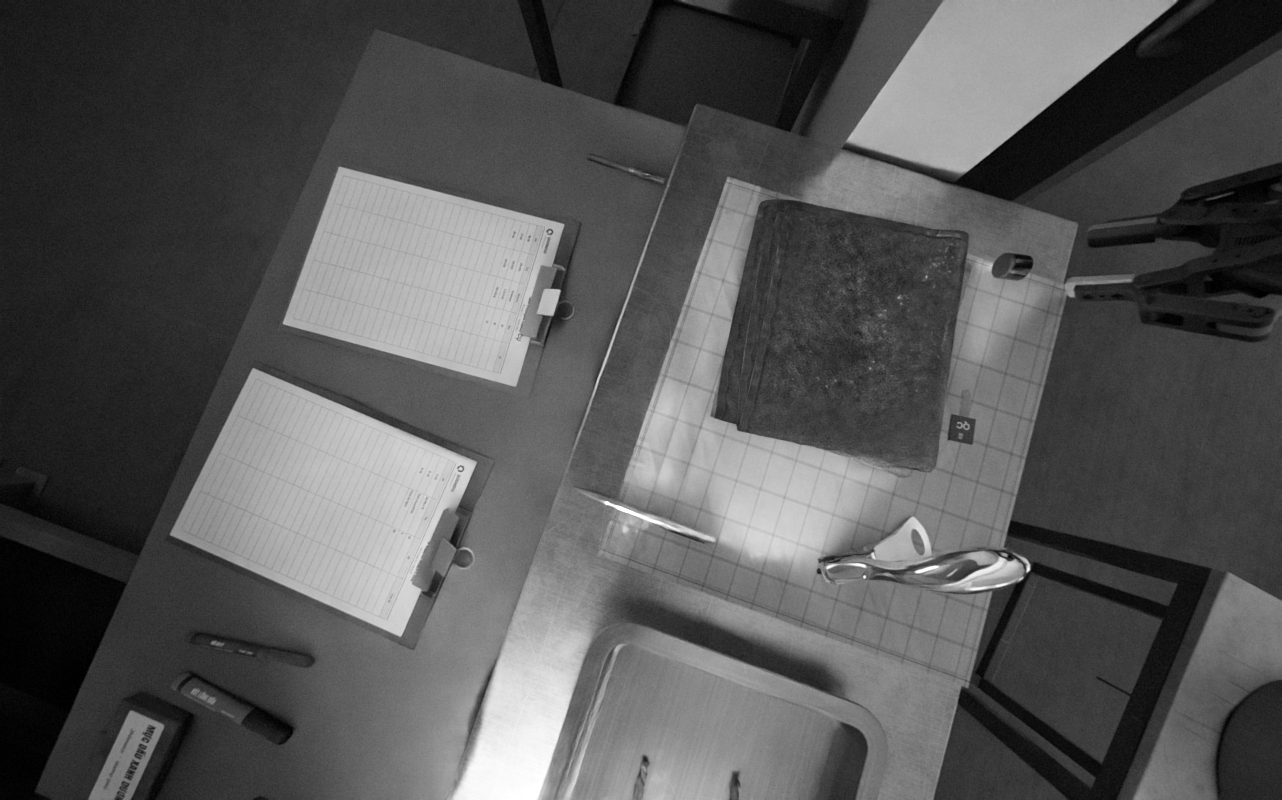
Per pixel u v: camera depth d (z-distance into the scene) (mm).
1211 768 504
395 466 473
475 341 487
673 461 386
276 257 502
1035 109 324
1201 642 518
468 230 500
